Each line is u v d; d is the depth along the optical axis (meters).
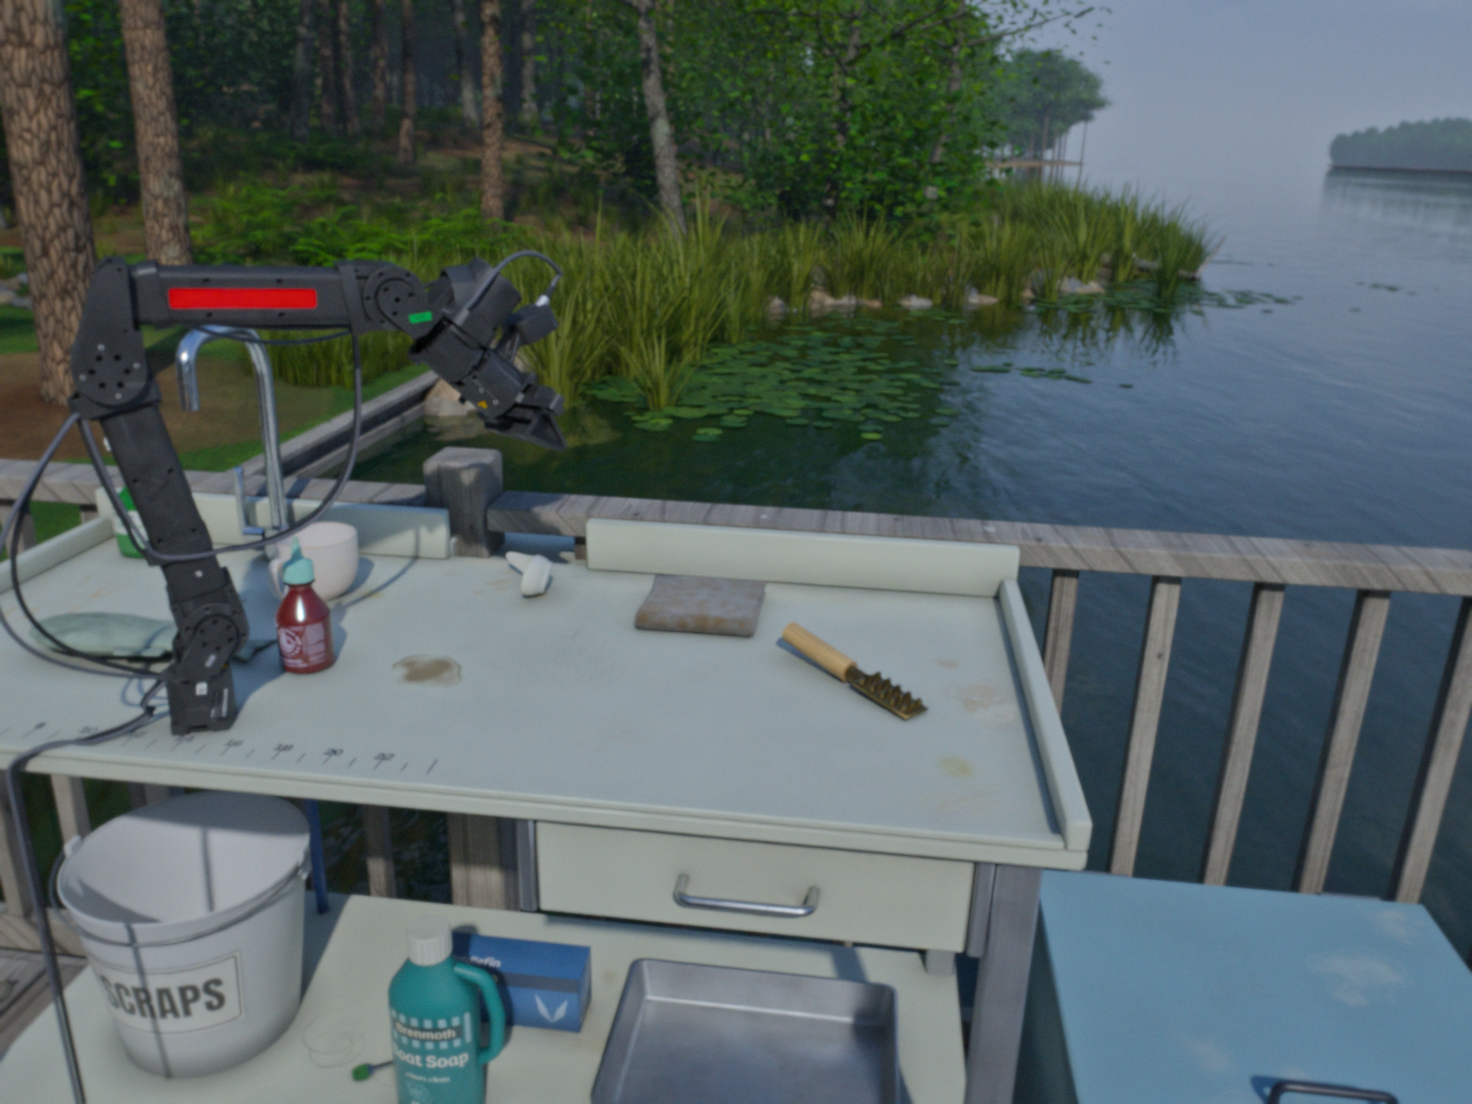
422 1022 1.331
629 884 1.061
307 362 8.167
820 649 1.275
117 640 1.242
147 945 1.327
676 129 24.196
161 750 1.087
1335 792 1.617
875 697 1.206
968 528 1.573
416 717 1.162
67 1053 1.167
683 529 1.536
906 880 1.022
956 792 1.053
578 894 1.072
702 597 1.423
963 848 0.979
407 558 1.597
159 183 11.251
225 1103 1.415
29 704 1.166
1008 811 1.025
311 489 1.664
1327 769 1.608
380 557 1.598
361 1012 1.568
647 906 1.067
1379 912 1.543
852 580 1.529
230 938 1.386
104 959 1.372
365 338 8.764
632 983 1.558
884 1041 1.536
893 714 1.195
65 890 1.399
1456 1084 1.258
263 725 1.138
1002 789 1.060
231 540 1.626
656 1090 1.450
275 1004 1.487
